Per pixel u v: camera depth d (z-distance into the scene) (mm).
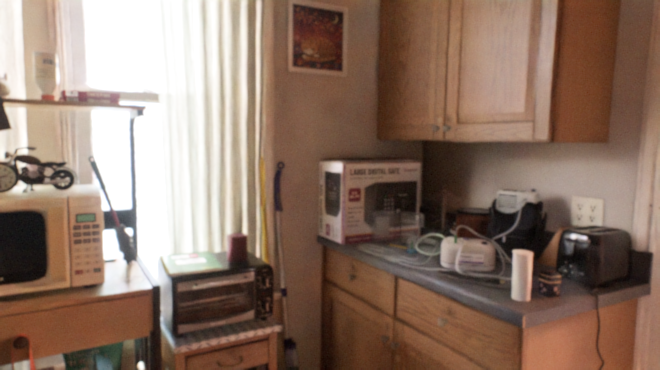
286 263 2121
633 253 1557
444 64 1866
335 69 2136
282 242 2052
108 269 1467
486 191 2107
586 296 1380
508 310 1262
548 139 1490
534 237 1750
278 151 2047
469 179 2191
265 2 1923
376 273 1823
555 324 1344
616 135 1617
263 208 1909
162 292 1544
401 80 2103
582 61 1523
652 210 1513
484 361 1371
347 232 1987
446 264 1638
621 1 1590
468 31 1754
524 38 1550
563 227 1666
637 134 1561
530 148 1904
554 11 1455
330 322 2164
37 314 1159
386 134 2213
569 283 1502
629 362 1565
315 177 2153
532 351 1303
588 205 1704
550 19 1467
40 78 1312
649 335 1544
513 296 1342
